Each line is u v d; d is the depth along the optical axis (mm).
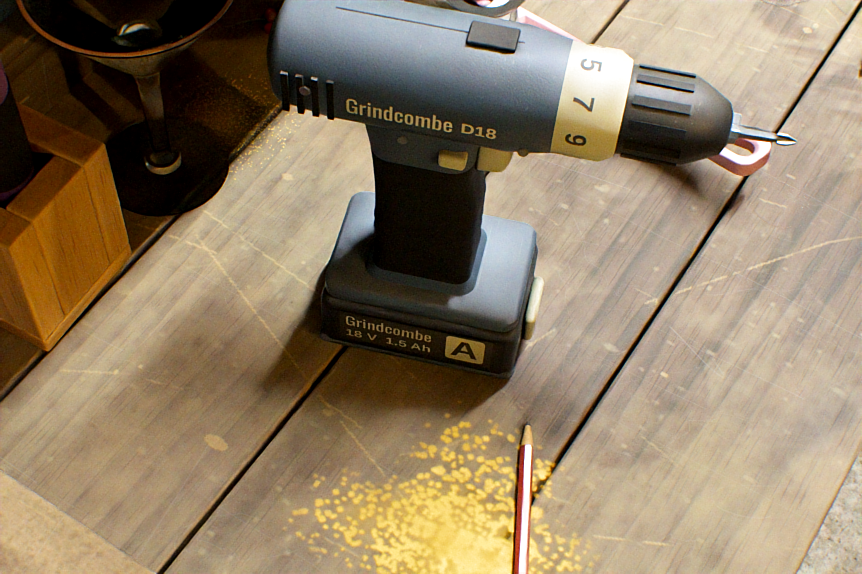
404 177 648
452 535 695
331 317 732
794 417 743
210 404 734
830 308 785
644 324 775
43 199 684
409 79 585
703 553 695
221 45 886
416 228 675
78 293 749
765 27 914
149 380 741
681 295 786
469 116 588
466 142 607
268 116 854
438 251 688
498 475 716
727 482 719
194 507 700
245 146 844
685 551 695
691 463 724
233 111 854
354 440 725
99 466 711
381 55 585
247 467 720
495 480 714
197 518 697
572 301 781
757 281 794
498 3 814
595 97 579
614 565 690
